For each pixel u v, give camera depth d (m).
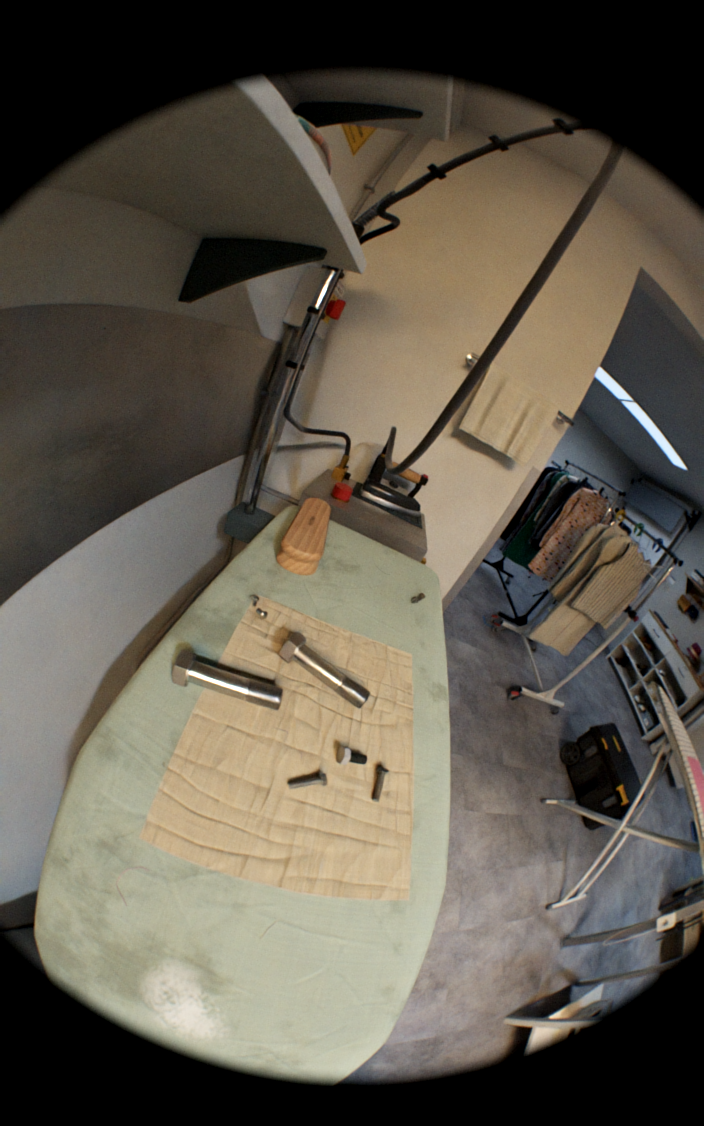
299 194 0.108
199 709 0.278
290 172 0.076
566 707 1.980
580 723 1.883
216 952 0.093
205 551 0.840
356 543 0.687
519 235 0.453
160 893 0.120
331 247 0.215
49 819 0.269
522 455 0.814
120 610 0.502
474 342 0.727
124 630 0.538
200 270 0.237
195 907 0.124
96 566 0.389
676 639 2.203
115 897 0.093
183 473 0.545
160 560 0.603
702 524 2.195
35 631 0.271
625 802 0.934
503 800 1.184
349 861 0.211
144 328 0.248
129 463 0.374
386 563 0.673
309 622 0.446
